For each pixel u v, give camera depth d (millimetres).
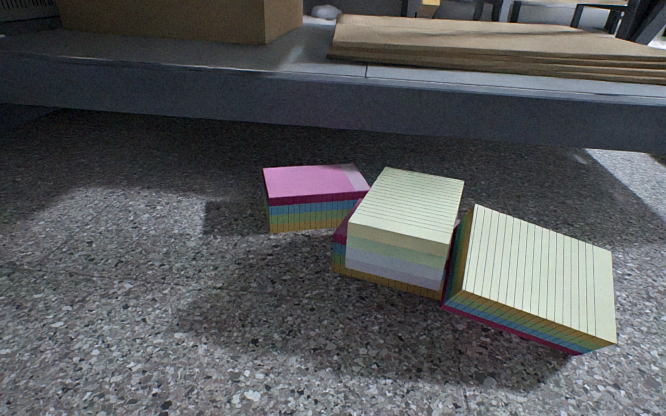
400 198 374
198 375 314
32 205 513
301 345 344
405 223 337
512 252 333
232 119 548
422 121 526
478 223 341
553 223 536
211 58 589
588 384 324
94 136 718
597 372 335
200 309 374
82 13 722
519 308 310
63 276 403
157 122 794
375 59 617
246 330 355
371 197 373
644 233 525
